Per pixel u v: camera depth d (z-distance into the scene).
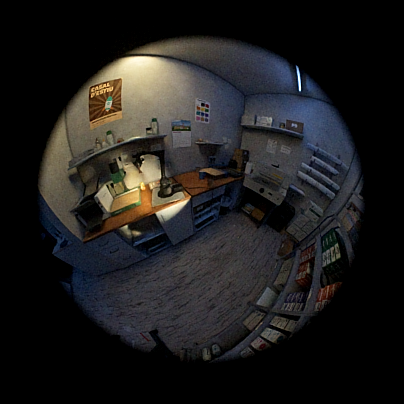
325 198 0.542
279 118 0.777
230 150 1.753
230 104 1.011
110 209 0.581
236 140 1.678
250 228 1.528
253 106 1.012
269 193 1.064
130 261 0.779
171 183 1.087
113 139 0.512
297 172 0.946
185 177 1.246
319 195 0.658
